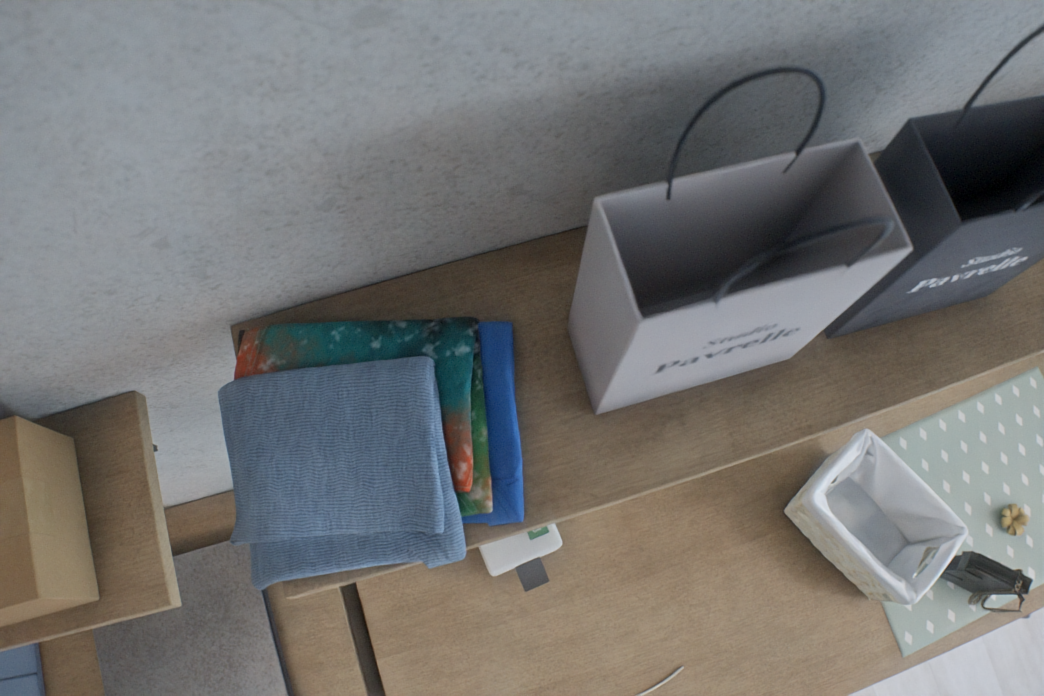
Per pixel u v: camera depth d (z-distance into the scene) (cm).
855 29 48.8
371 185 50.9
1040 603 114.7
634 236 49.1
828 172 47.6
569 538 119.3
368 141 46.1
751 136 59.9
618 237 48.6
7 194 39.0
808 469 122.4
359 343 61.5
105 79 34.0
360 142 45.9
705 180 44.0
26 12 28.8
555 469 60.2
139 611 64.2
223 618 111.3
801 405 61.7
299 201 49.9
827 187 49.4
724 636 114.4
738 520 120.0
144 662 109.1
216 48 34.8
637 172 60.4
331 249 57.5
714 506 120.7
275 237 53.2
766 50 48.6
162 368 68.3
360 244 58.2
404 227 57.8
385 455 57.9
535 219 63.2
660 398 62.0
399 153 48.3
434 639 114.6
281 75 38.1
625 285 41.3
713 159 62.0
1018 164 56.3
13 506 57.1
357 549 57.8
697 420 61.4
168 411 79.3
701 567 117.7
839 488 119.7
